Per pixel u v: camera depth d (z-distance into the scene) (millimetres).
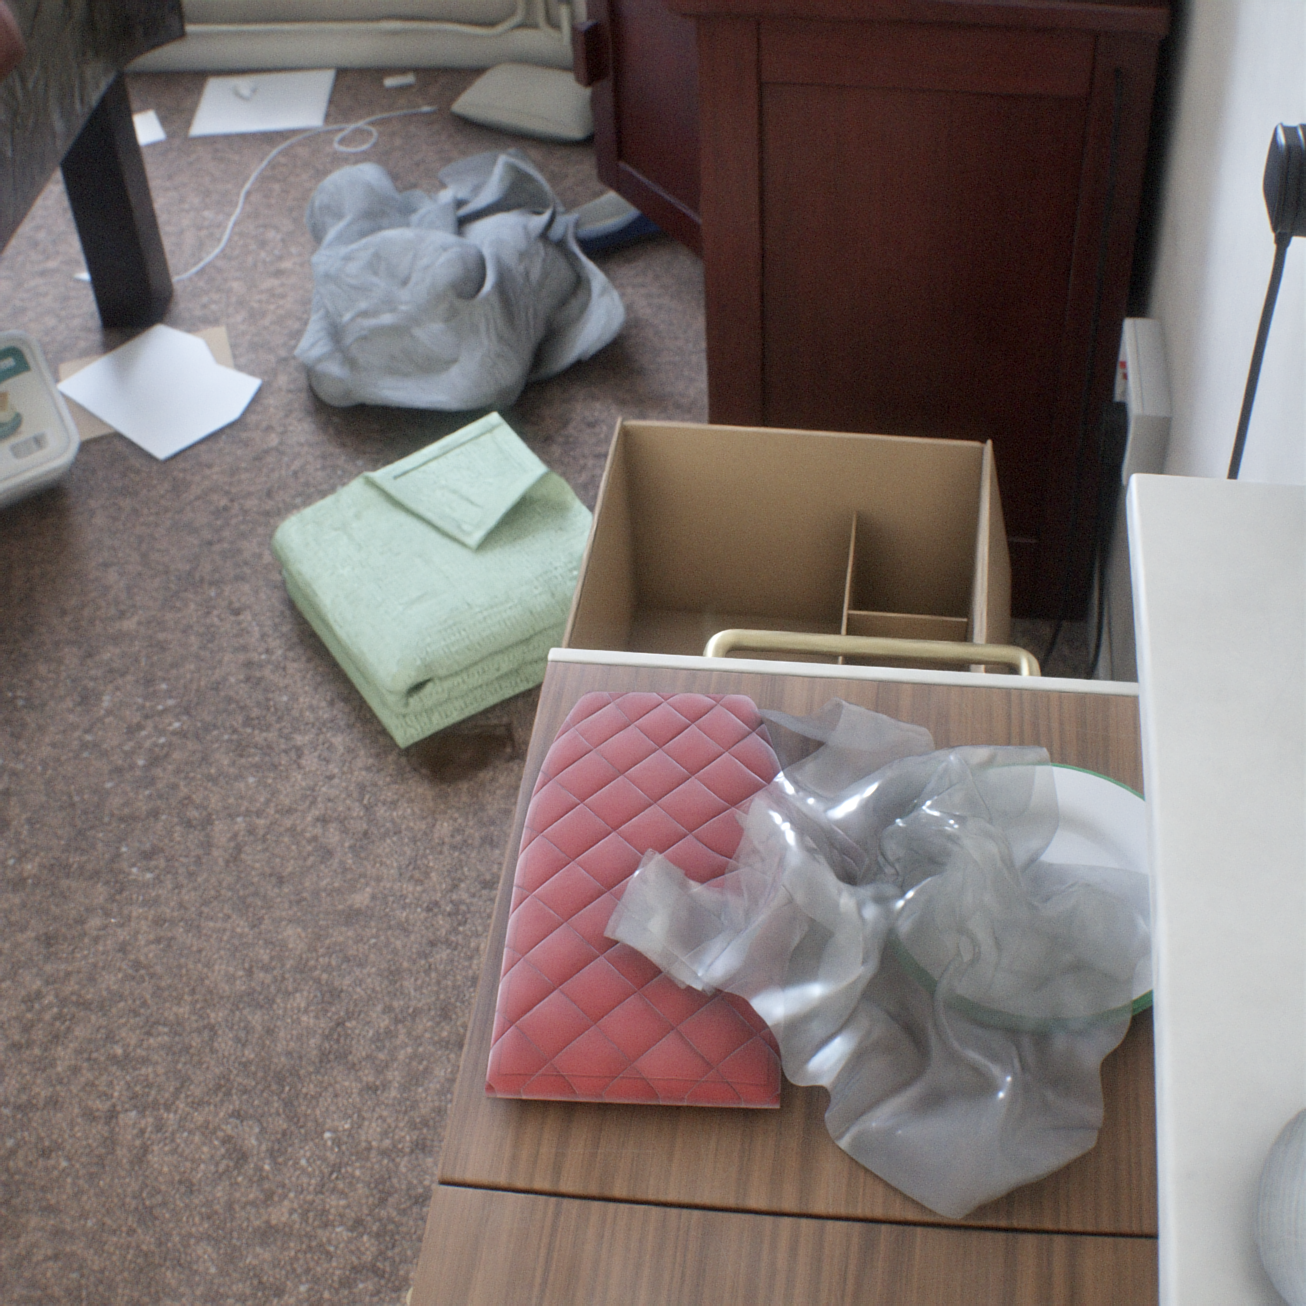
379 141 3035
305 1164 1799
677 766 1124
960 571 1795
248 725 2187
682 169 2490
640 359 2609
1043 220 1858
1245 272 1369
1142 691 880
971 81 1747
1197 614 900
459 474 2307
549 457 2479
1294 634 888
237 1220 1759
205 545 2397
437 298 2442
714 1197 971
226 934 1988
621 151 2607
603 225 2743
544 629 2145
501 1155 993
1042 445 2065
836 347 2006
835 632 1859
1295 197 960
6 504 2432
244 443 2530
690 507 1785
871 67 1751
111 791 2128
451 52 3165
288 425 2550
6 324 2752
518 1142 998
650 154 2543
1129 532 961
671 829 1092
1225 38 1466
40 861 2064
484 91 3007
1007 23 1674
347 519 2249
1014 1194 962
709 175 1862
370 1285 1710
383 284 2449
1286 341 1212
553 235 2698
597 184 2913
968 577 1799
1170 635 891
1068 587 2119
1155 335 1810
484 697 2171
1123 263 1870
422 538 2220
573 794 1116
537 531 2215
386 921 1992
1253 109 1343
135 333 2714
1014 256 1894
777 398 2066
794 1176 977
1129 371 1776
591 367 2602
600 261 2771
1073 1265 932
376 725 2179
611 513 1690
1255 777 831
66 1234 1751
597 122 2609
